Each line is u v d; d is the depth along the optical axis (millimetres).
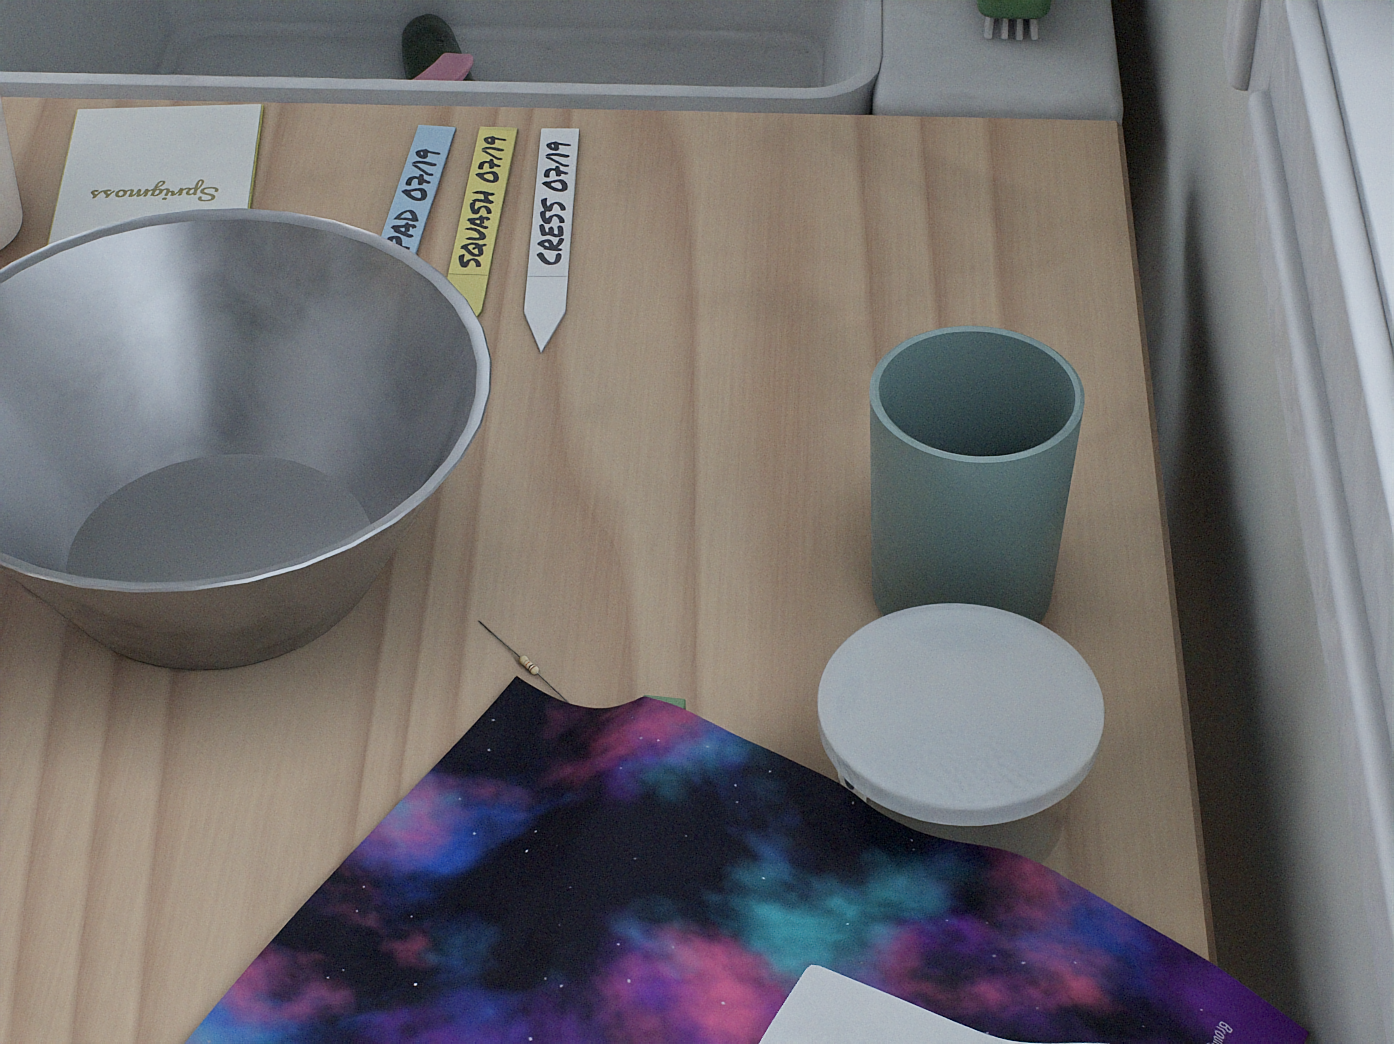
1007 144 1178
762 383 1063
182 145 1178
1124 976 840
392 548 937
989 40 1311
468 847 890
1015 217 1140
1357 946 796
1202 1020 837
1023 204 1146
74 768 919
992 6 1292
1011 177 1161
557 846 869
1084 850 890
